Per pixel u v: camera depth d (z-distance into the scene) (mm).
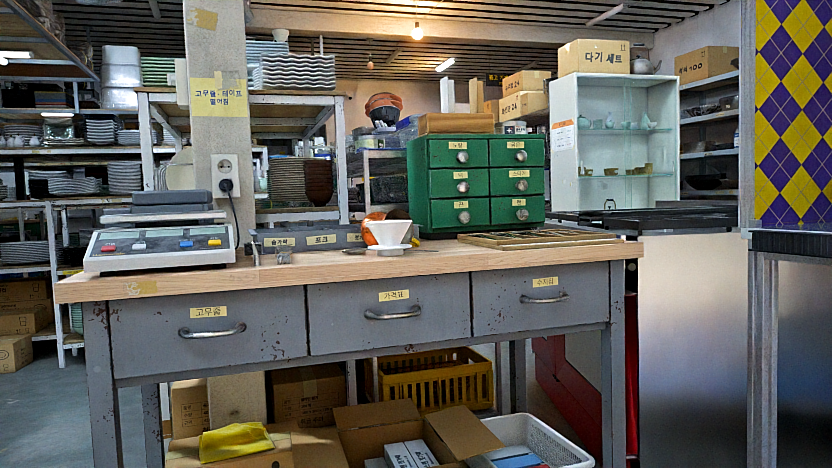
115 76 5078
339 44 6454
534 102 4636
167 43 6130
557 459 1547
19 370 3462
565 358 2303
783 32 1274
